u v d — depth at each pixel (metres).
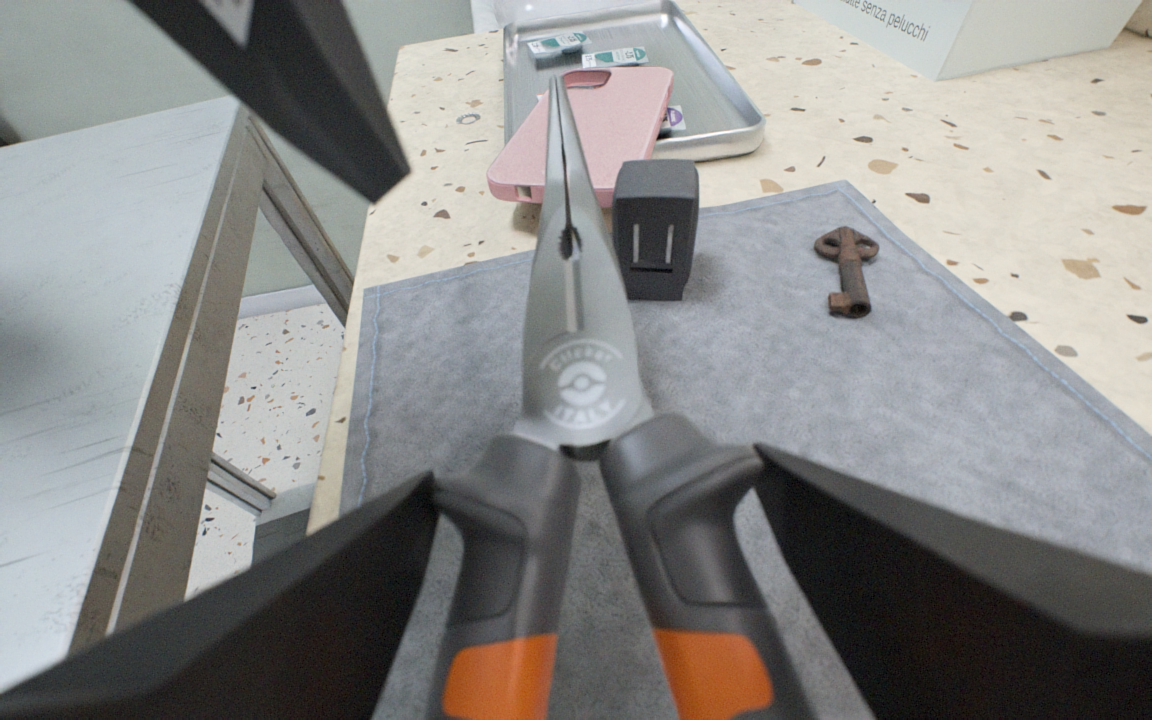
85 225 0.343
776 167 0.263
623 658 0.124
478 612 0.076
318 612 0.060
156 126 0.445
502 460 0.088
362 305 0.222
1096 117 0.262
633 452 0.083
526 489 0.083
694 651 0.067
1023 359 0.169
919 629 0.053
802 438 0.158
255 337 1.500
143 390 0.235
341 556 0.065
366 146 0.061
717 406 0.169
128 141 0.430
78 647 0.168
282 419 1.286
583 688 0.121
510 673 0.071
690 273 0.211
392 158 0.060
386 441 0.174
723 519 0.078
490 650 0.072
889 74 0.318
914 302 0.190
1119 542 0.130
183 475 0.244
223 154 0.397
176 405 0.255
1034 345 0.172
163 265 0.301
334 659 0.063
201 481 0.255
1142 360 0.166
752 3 0.430
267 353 1.450
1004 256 0.204
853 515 0.062
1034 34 0.294
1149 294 0.184
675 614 0.070
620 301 0.105
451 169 0.298
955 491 0.142
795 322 0.189
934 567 0.050
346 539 0.067
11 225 0.354
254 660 0.051
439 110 0.354
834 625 0.070
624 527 0.079
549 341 0.103
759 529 0.141
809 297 0.197
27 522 0.195
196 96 1.067
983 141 0.259
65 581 0.178
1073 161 0.240
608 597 0.134
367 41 1.040
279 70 0.058
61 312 0.281
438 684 0.073
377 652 0.072
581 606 0.133
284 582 0.056
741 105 0.288
